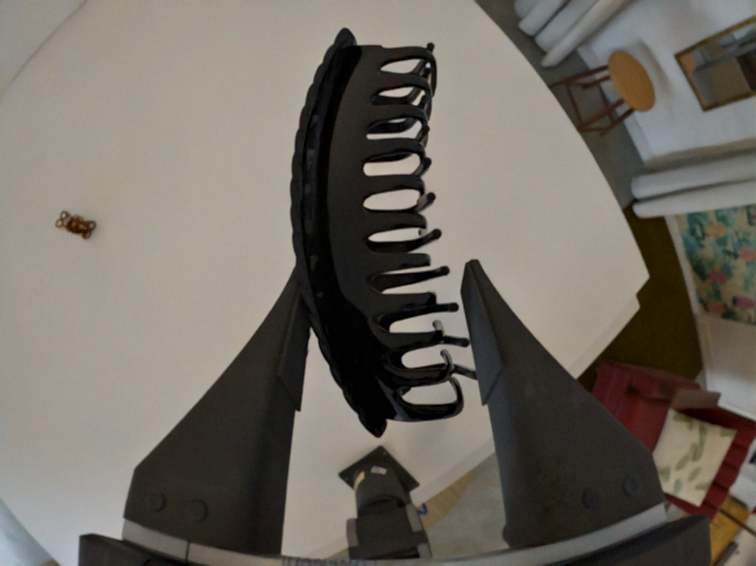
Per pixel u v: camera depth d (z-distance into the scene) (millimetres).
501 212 417
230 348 393
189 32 341
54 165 331
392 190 95
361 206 97
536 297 434
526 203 420
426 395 428
